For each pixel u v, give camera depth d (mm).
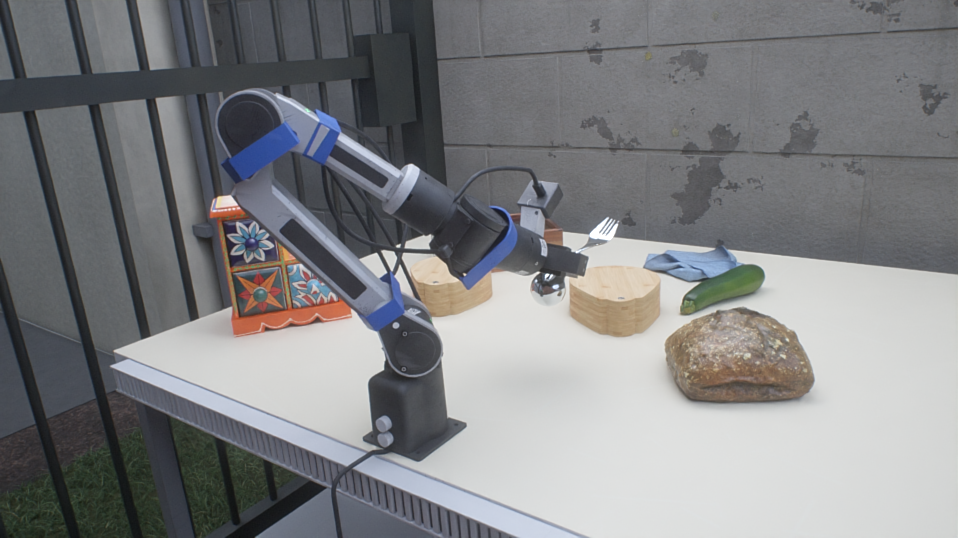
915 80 1241
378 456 781
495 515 670
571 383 916
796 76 1353
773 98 1388
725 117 1454
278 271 1151
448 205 729
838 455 721
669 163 1554
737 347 828
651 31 1496
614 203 1661
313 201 2302
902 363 908
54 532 1819
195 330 1195
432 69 1833
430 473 739
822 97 1336
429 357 751
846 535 606
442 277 1198
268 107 645
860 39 1274
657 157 1566
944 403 805
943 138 1241
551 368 963
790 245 1451
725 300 1168
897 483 670
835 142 1346
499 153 1814
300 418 873
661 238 1617
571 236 1628
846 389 852
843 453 724
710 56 1437
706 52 1439
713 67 1439
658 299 1106
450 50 1812
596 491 691
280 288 1160
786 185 1422
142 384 1033
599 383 911
